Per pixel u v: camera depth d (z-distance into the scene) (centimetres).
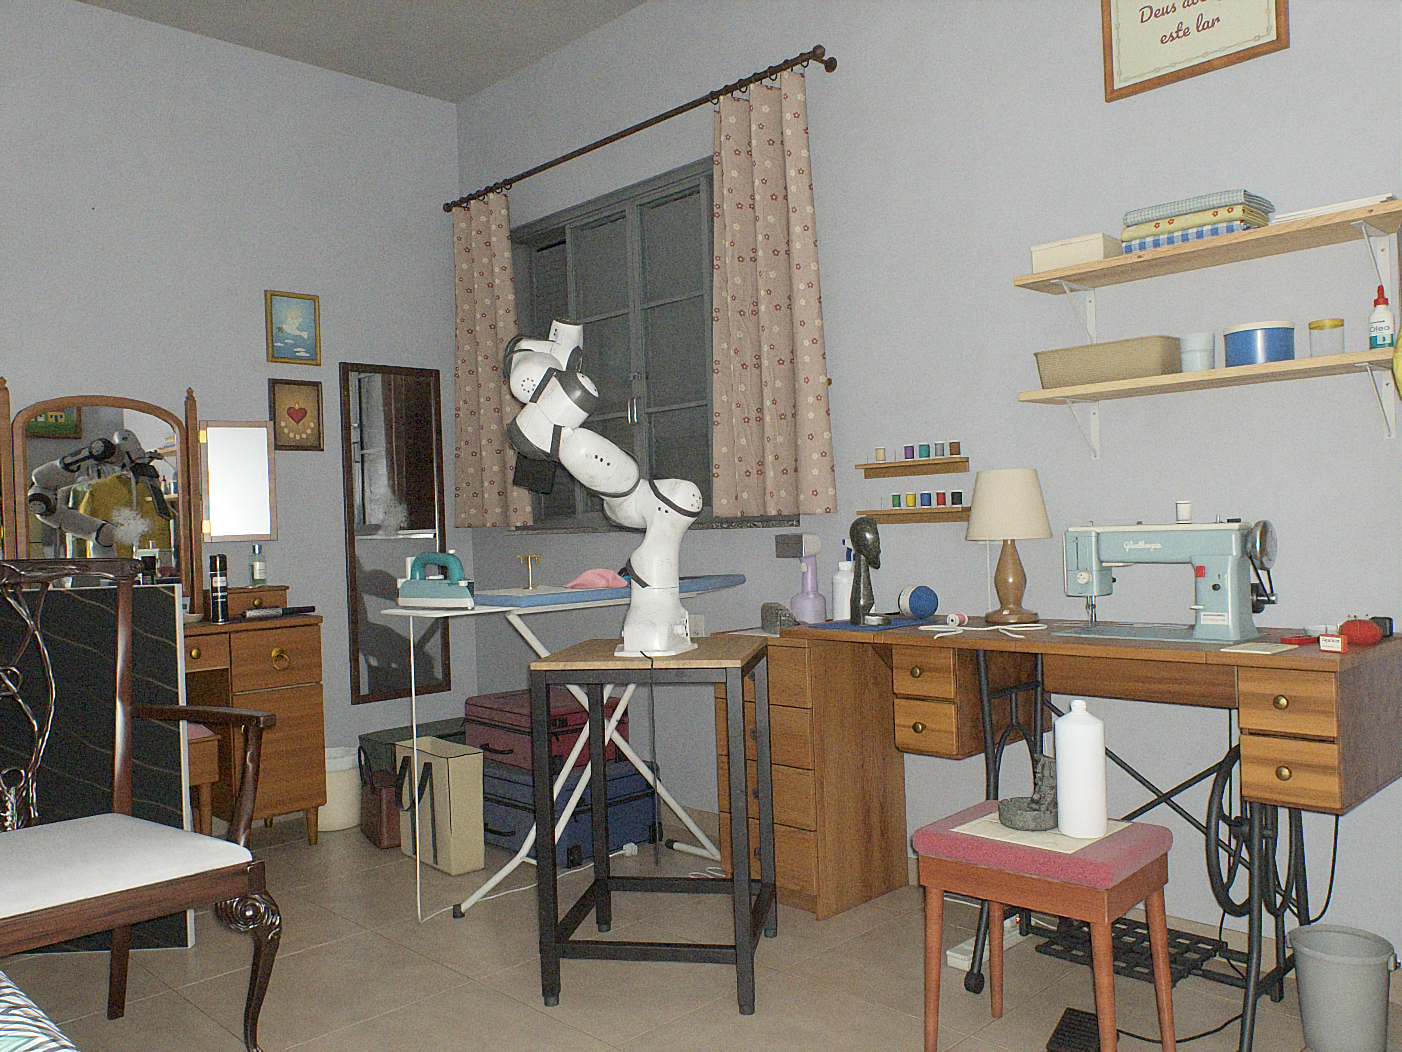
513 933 284.9
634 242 392.8
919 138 304.2
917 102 304.3
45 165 358.3
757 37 345.1
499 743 362.2
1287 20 236.8
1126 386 244.4
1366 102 227.7
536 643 293.7
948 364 299.6
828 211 327.2
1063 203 275.0
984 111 289.9
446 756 357.1
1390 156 224.9
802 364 317.8
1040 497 262.3
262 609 361.3
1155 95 258.2
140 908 193.9
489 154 449.1
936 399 302.6
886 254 313.0
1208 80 249.7
